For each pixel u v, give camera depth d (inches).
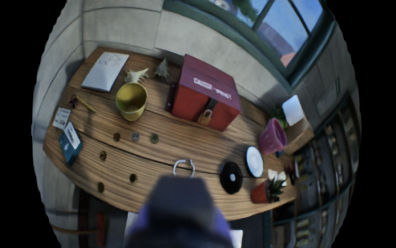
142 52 19.31
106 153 10.05
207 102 13.98
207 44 18.59
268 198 12.33
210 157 15.58
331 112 23.88
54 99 8.25
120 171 10.12
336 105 19.98
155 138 13.45
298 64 19.29
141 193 10.21
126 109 13.17
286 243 34.84
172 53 20.07
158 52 19.71
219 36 17.23
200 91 12.84
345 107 15.21
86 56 16.25
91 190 7.49
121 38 16.12
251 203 14.79
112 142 10.89
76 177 6.86
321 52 11.24
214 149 16.42
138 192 10.11
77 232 9.51
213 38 17.63
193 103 14.20
